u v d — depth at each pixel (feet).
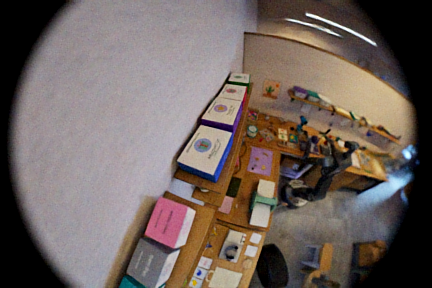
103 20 0.283
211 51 1.617
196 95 1.622
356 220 3.905
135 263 0.622
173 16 0.690
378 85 2.039
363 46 4.308
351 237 3.390
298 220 5.116
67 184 0.352
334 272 2.502
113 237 0.650
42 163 0.224
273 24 7.740
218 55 1.923
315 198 3.733
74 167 0.397
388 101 2.022
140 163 0.942
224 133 1.646
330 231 4.157
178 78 1.136
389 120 2.404
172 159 1.451
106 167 0.617
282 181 6.761
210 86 1.998
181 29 0.859
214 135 1.634
